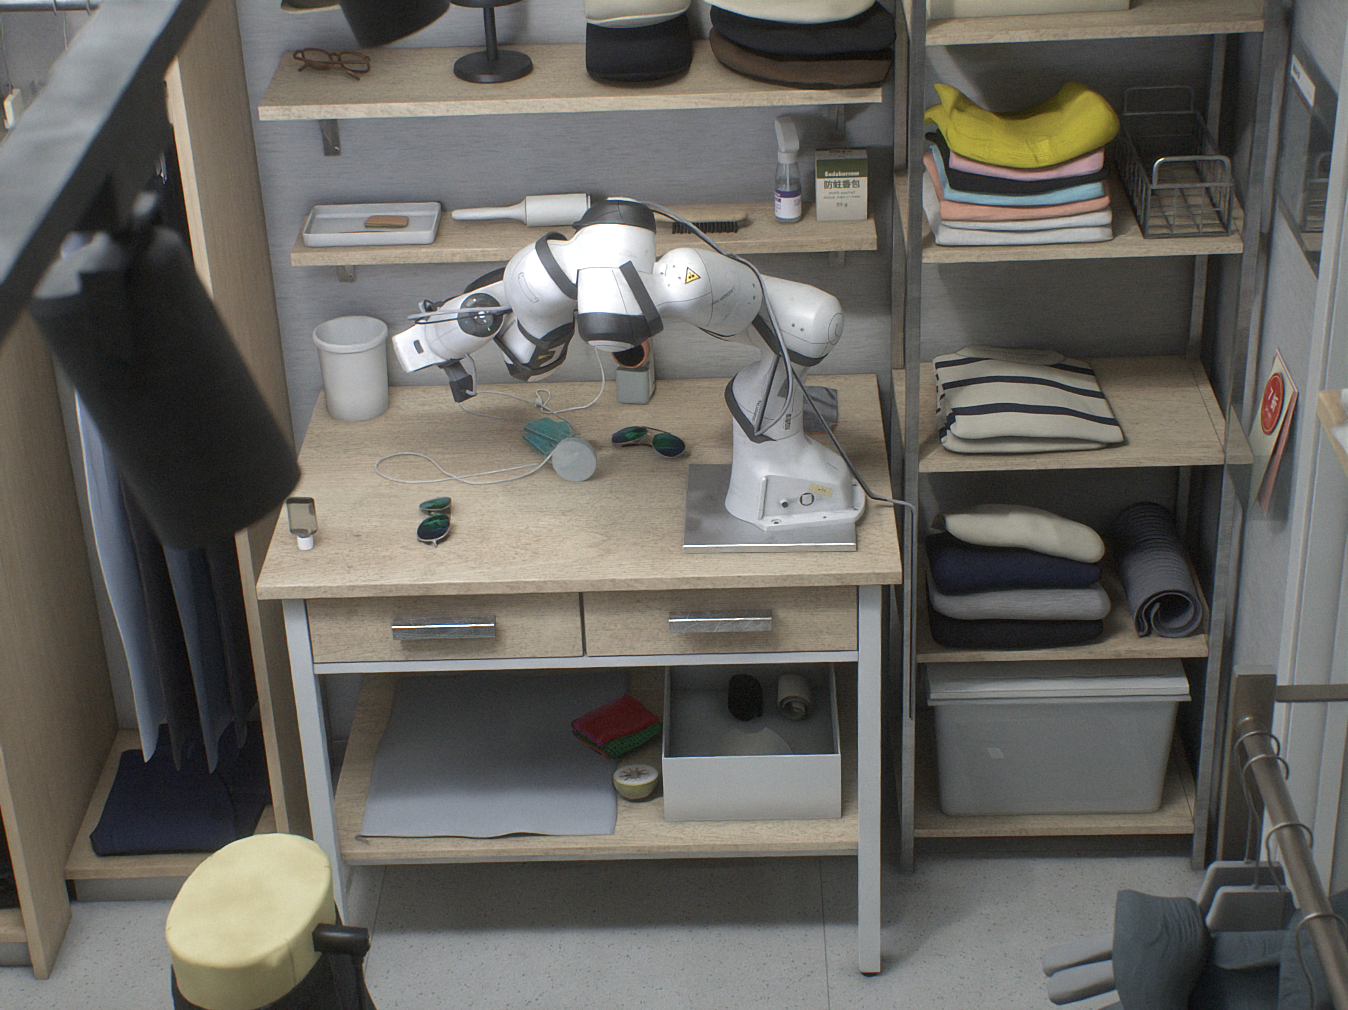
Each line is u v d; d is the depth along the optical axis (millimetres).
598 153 4084
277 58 4015
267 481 1070
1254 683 2358
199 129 3676
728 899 4293
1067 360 4181
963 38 3579
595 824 4064
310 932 2634
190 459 1049
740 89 3758
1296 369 3601
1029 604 4053
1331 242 3317
